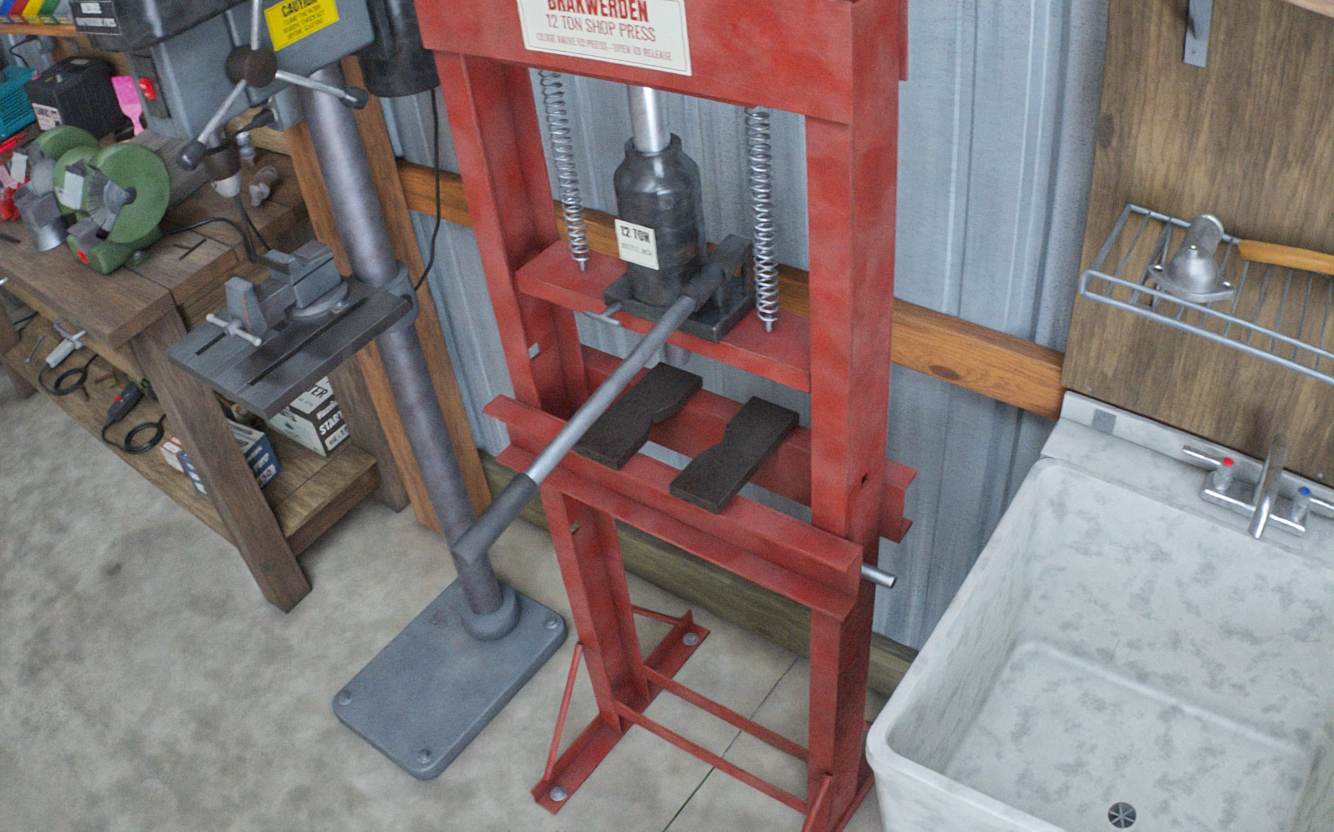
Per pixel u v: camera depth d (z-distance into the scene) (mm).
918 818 1019
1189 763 1234
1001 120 1158
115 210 1680
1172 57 926
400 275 1597
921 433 1557
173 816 1893
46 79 2297
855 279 955
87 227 1632
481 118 1183
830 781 1555
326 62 1303
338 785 1943
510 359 1377
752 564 1284
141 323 1690
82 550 2516
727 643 2133
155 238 1854
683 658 2108
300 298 1458
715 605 2159
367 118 1779
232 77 1174
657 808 1857
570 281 1236
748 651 2112
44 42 2505
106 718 2091
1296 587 1095
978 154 1207
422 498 2384
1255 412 1107
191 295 1763
